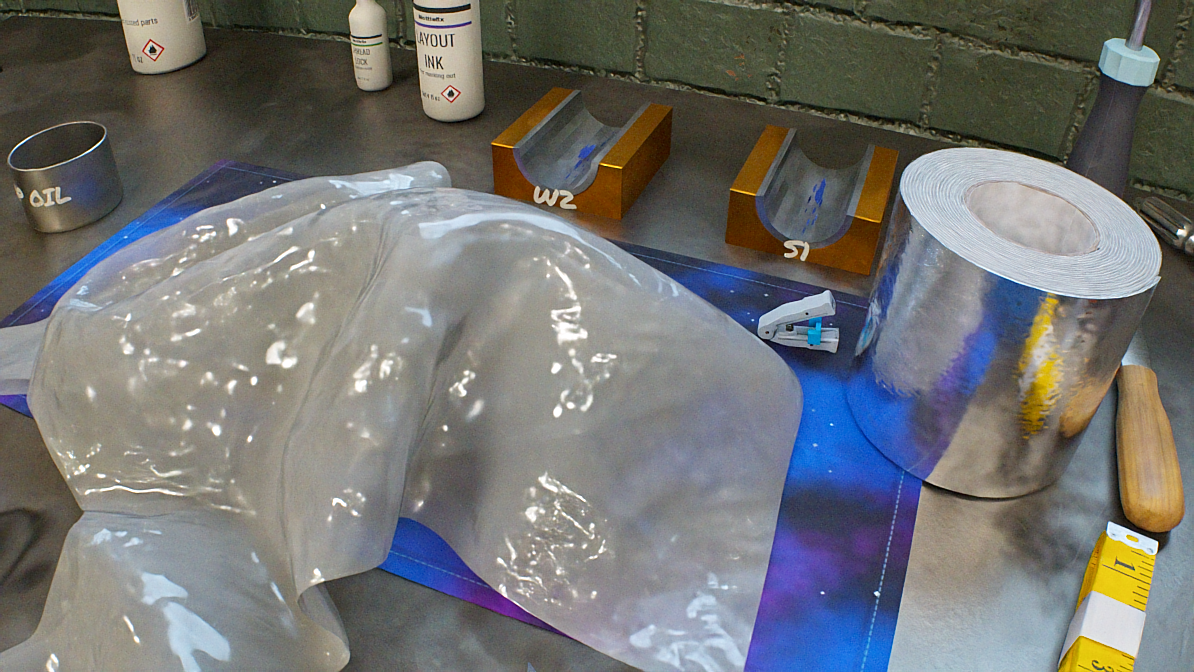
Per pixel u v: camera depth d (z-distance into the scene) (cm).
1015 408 31.4
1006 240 30.7
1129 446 34.7
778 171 49.3
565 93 56.5
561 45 69.3
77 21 82.9
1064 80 56.2
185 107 63.6
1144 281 29.1
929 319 31.7
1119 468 34.7
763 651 29.1
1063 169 35.4
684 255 47.9
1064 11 53.5
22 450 35.5
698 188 53.7
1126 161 45.1
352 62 69.8
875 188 47.5
